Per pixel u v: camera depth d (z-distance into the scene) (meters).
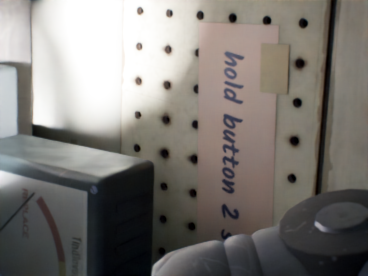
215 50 0.514
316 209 0.086
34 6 0.618
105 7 0.579
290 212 0.086
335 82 0.453
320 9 0.469
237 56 0.505
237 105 0.512
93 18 0.587
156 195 0.564
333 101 0.456
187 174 0.545
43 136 0.639
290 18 0.481
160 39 0.537
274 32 0.488
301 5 0.475
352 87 0.448
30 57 0.621
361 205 0.083
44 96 0.630
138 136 0.563
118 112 0.590
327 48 0.472
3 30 0.591
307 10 0.474
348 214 0.083
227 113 0.517
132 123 0.564
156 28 0.538
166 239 0.566
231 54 0.508
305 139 0.490
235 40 0.504
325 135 0.492
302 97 0.486
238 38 0.503
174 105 0.541
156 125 0.553
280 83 0.491
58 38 0.610
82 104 0.609
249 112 0.508
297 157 0.495
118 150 0.597
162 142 0.552
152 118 0.553
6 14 0.591
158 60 0.541
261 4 0.490
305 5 0.474
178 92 0.537
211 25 0.512
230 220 0.531
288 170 0.500
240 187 0.522
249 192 0.519
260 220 0.518
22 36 0.609
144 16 0.541
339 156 0.460
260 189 0.514
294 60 0.484
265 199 0.513
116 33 0.578
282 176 0.504
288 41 0.484
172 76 0.537
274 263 0.080
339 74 0.451
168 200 0.559
